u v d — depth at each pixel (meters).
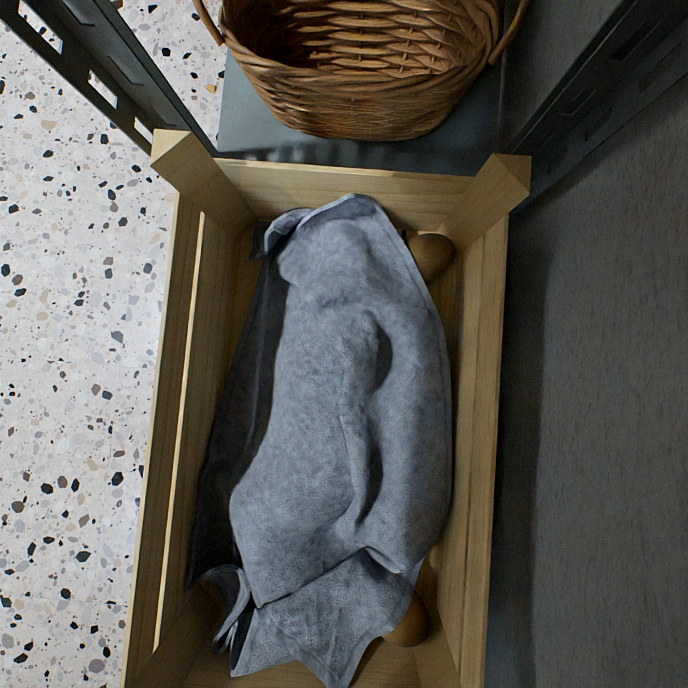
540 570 0.242
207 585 0.323
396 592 0.280
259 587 0.271
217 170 0.244
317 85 0.261
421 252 0.286
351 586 0.275
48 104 0.487
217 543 0.321
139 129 0.484
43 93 0.488
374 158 0.354
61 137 0.484
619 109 0.183
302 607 0.260
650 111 0.177
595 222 0.213
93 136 0.484
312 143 0.356
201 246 0.273
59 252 0.474
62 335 0.467
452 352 0.329
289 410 0.294
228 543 0.317
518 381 0.296
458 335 0.314
